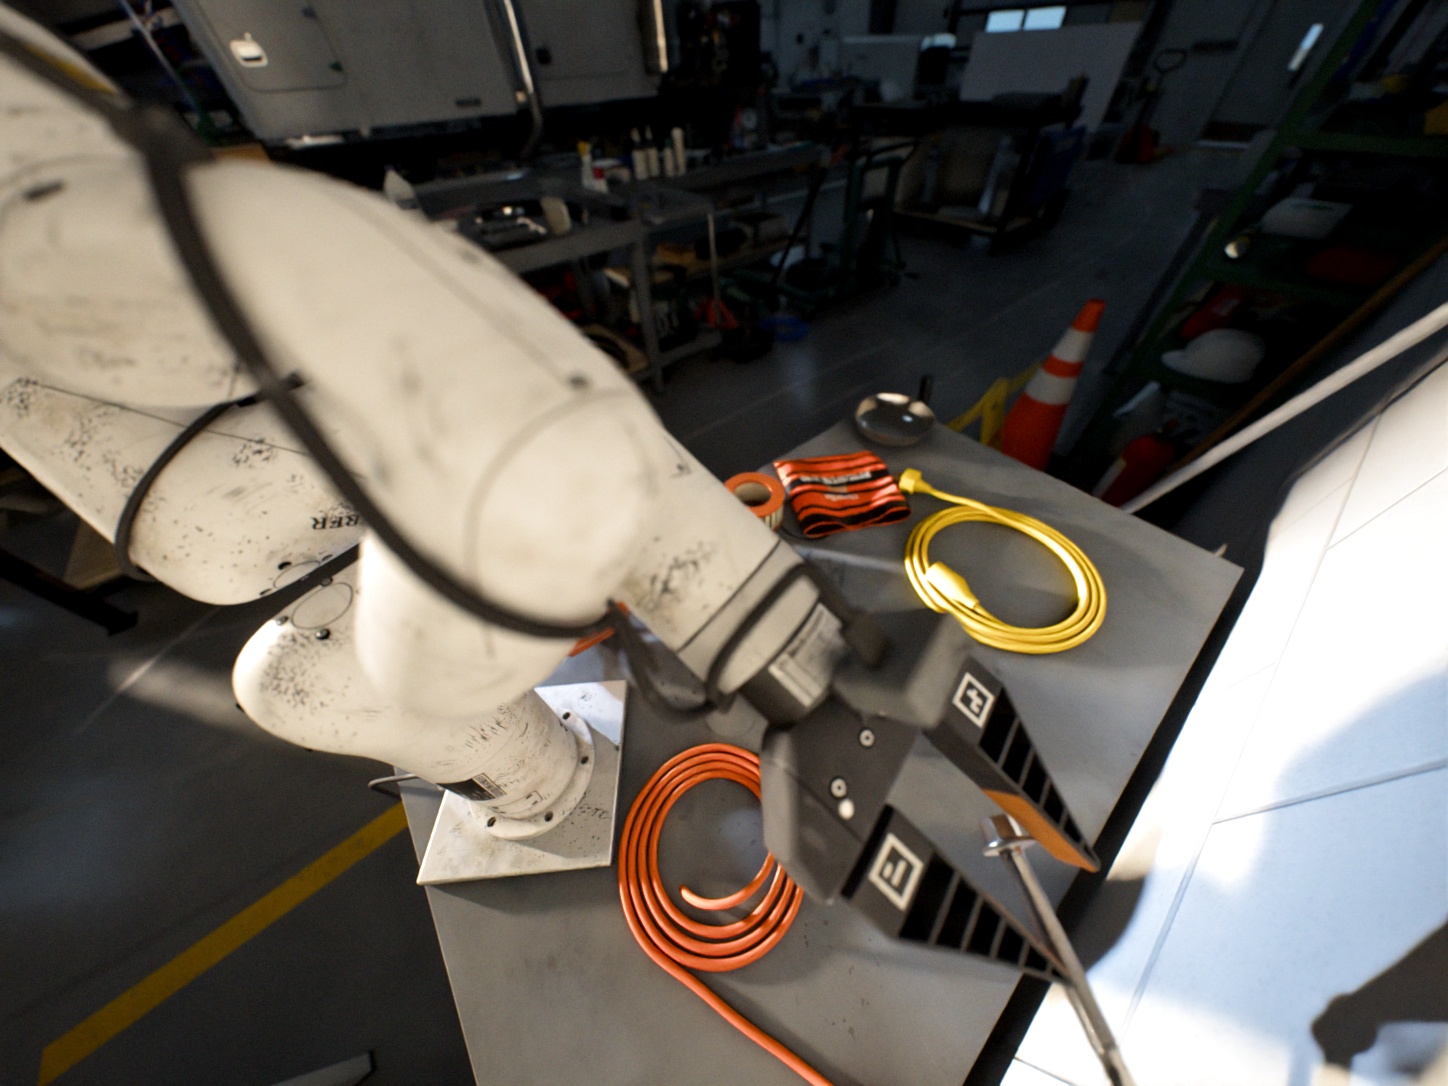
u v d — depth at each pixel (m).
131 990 1.024
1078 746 0.476
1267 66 6.987
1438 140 1.092
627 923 0.392
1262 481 1.034
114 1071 0.942
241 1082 0.925
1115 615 0.581
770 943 0.375
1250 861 0.282
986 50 4.824
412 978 1.021
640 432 0.115
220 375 0.162
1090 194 5.679
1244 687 0.440
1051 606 0.593
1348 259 1.324
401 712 0.249
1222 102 7.463
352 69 3.278
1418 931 0.184
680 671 0.550
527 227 1.915
